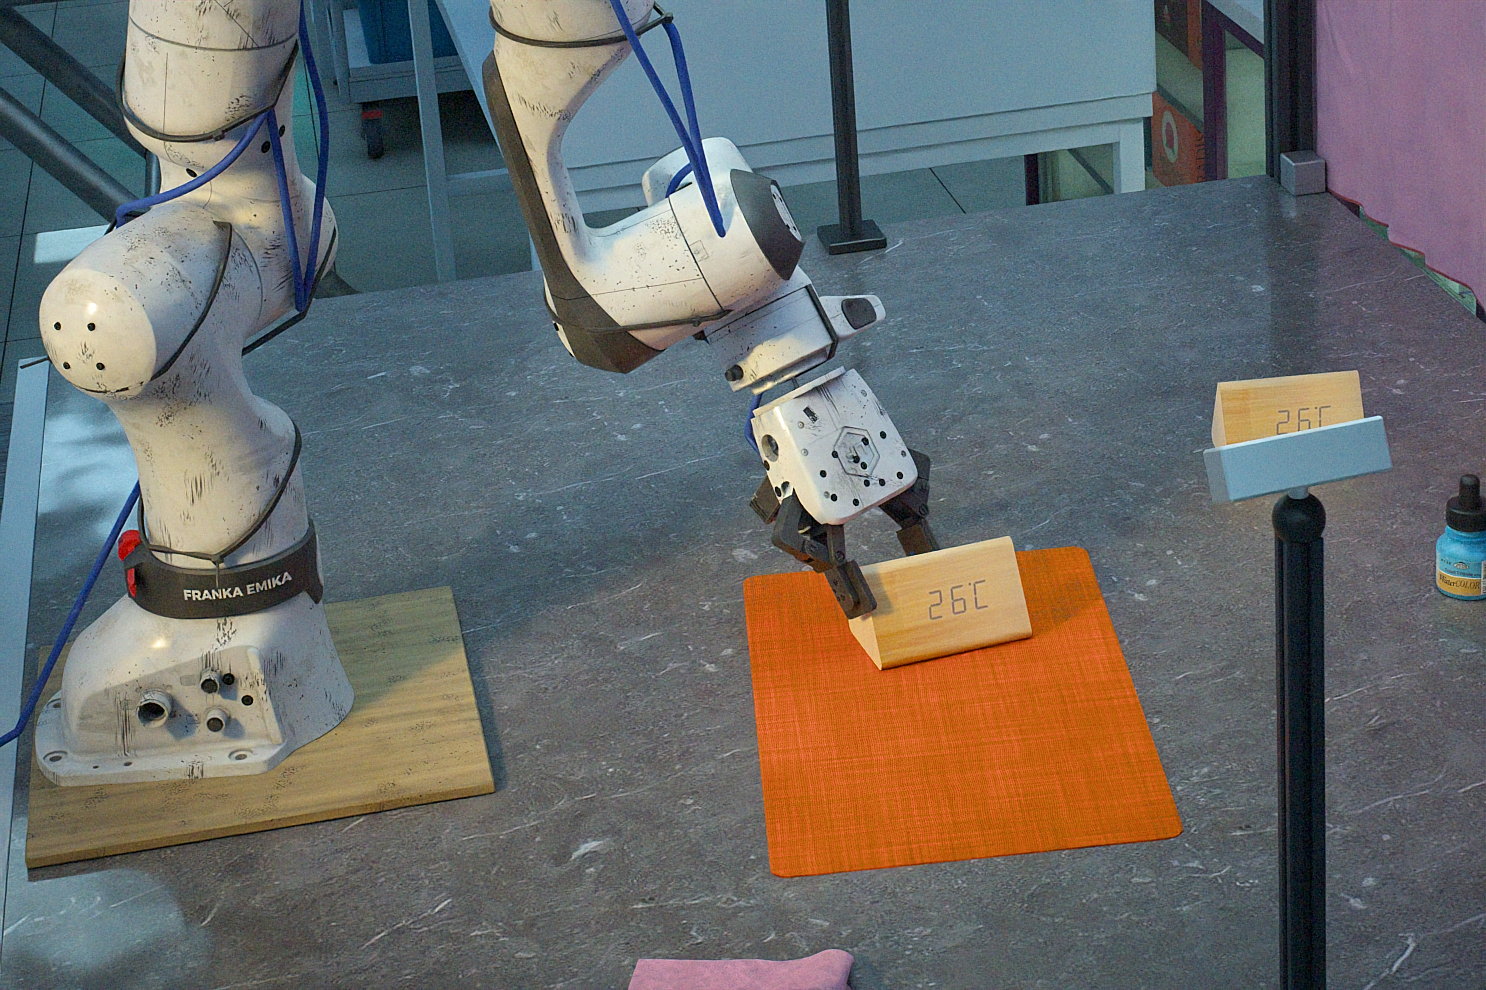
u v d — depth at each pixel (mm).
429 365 2762
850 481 2157
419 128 6418
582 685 2156
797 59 3672
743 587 2292
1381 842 1903
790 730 2076
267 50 1916
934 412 2602
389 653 2195
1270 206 3070
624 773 2033
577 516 2432
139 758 2042
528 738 2085
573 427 2608
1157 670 2137
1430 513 2361
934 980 1781
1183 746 2032
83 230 5878
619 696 2138
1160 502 2405
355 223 5842
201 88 1904
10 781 2063
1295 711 1515
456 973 1811
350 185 6069
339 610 2266
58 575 2369
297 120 6517
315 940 1852
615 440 2577
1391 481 2422
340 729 2088
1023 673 2140
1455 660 2129
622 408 2643
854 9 3674
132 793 2015
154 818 1982
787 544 2131
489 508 2455
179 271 1933
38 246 5799
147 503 2033
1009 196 5812
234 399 1982
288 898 1900
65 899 1909
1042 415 2585
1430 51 2808
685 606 2269
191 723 2046
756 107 3676
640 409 2639
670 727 2091
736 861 1919
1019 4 3731
